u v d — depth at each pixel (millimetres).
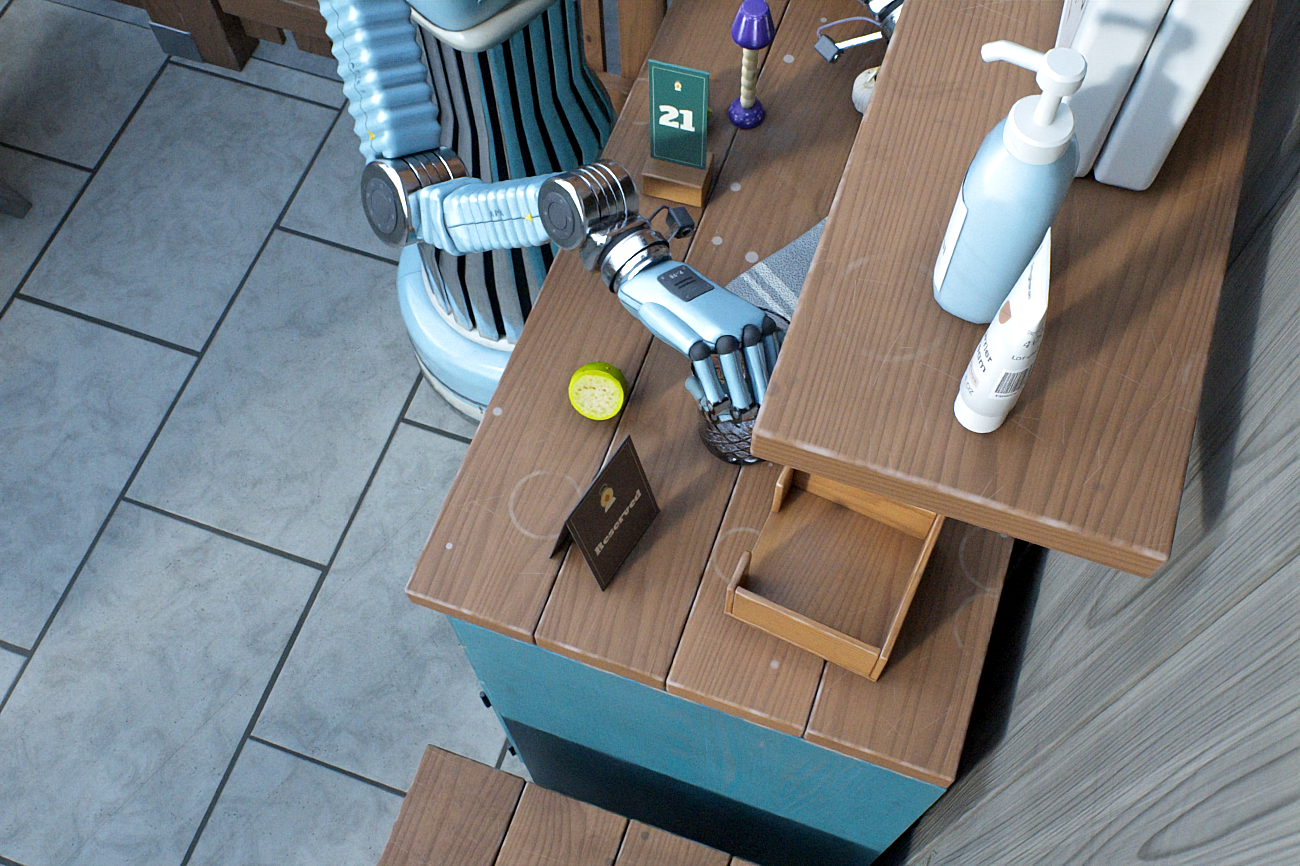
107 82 2707
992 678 1396
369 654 2165
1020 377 669
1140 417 736
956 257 718
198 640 2181
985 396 692
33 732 2118
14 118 2670
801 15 1551
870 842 1525
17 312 2466
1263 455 700
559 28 1645
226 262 2508
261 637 2181
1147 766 735
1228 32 674
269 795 2067
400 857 1524
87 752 2102
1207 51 687
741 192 1441
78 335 2442
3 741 2112
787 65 1518
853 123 1480
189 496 2295
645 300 1086
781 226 1421
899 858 1656
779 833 1680
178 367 2409
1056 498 716
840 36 1536
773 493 1283
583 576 1250
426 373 2291
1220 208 797
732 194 1440
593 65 2368
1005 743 1199
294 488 2298
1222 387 828
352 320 2446
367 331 2435
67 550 2255
